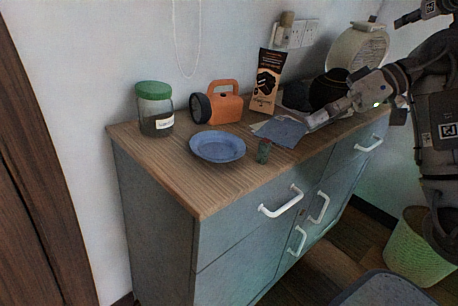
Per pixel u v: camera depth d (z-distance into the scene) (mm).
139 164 593
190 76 709
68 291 821
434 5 745
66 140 604
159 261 722
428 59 479
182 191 492
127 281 1016
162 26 621
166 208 569
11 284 705
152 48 629
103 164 692
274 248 913
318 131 761
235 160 594
